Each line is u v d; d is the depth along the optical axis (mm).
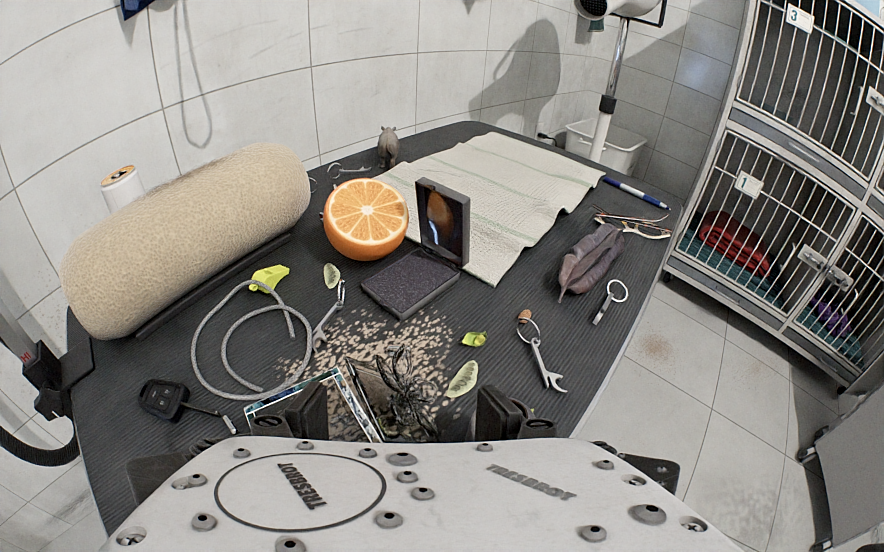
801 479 622
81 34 220
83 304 212
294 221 421
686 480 725
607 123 936
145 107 378
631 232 509
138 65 331
